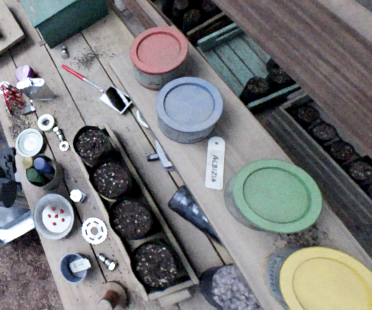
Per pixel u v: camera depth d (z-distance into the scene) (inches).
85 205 31.59
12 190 22.58
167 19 63.95
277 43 11.75
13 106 40.57
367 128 9.52
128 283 27.25
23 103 39.71
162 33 19.97
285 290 12.71
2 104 41.60
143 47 20.31
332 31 8.98
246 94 49.95
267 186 14.54
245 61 56.44
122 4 74.44
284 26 10.89
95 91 35.87
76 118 35.72
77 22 38.37
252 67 55.51
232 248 16.47
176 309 24.94
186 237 26.51
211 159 18.42
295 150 41.50
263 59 55.11
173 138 19.37
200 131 17.15
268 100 48.53
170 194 28.34
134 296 26.66
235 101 19.07
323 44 9.58
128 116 32.95
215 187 17.80
